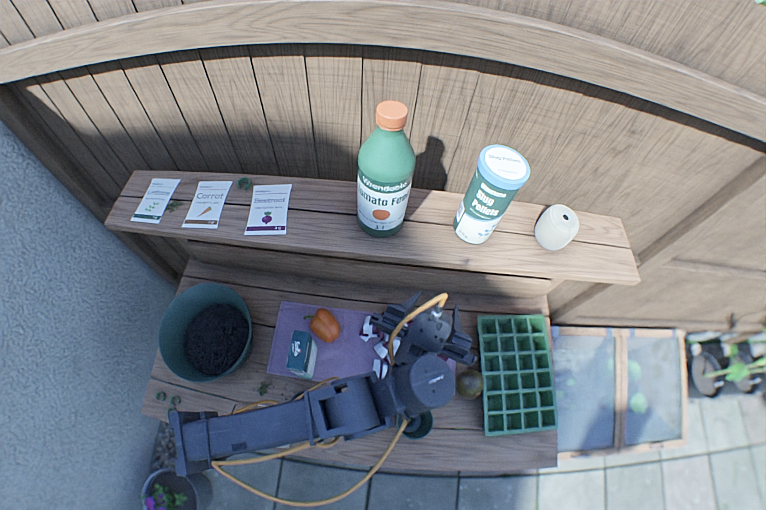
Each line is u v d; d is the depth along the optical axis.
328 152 0.689
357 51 0.471
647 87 0.374
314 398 0.347
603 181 0.617
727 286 0.931
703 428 1.301
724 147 0.445
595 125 0.501
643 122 0.463
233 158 0.733
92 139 0.702
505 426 0.692
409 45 0.417
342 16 0.390
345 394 0.345
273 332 0.880
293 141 0.669
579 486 1.252
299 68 0.510
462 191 0.738
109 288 1.110
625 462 1.282
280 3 0.378
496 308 0.909
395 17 0.382
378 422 0.344
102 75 0.527
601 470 1.279
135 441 1.233
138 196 0.646
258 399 0.783
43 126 0.658
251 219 0.604
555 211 0.527
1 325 0.635
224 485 1.318
